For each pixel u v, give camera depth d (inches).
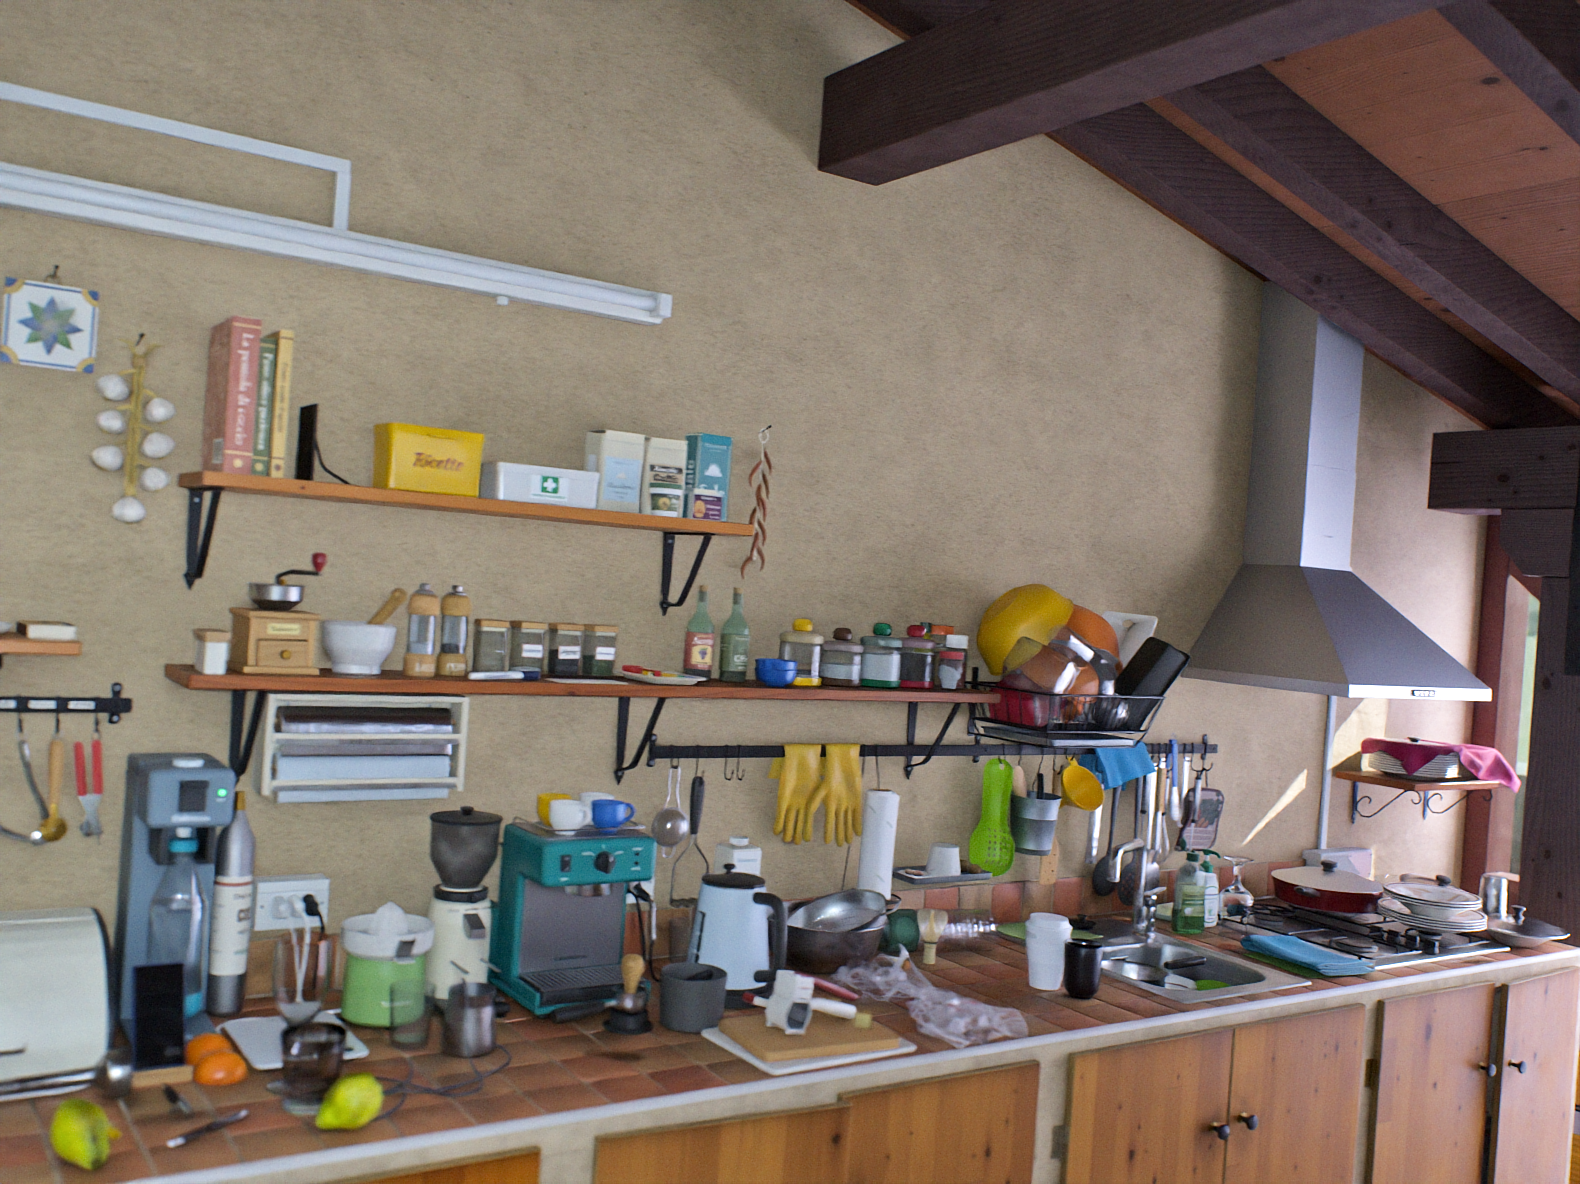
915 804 127.48
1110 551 139.83
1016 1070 97.00
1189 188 126.03
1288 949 127.71
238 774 93.22
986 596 131.08
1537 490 152.81
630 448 104.62
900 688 118.94
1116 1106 102.70
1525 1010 131.79
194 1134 72.00
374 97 97.91
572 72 105.98
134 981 80.60
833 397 120.54
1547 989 134.38
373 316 98.54
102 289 89.01
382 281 98.78
